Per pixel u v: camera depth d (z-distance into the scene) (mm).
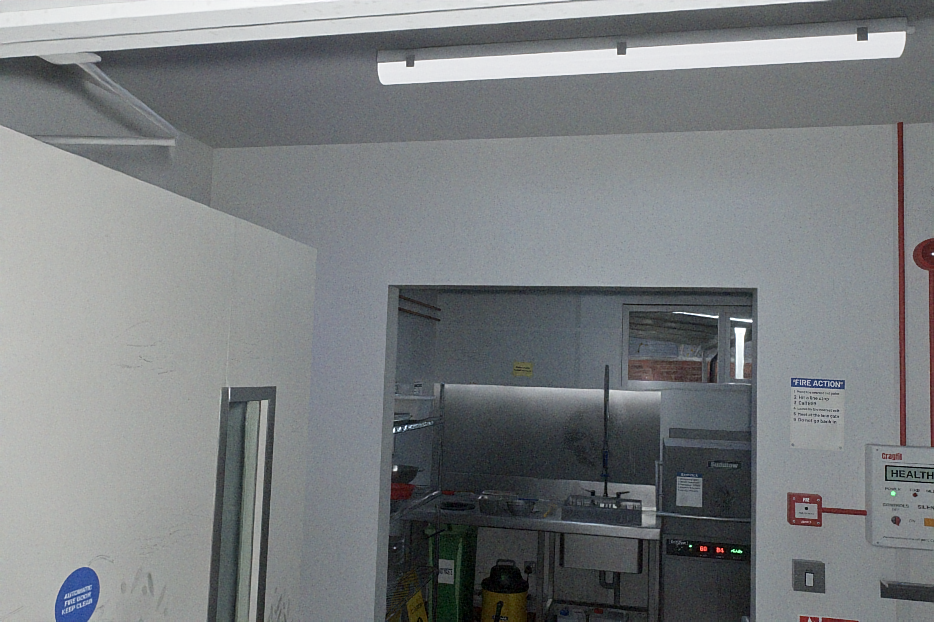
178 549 1184
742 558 4506
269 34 602
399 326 4961
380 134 2571
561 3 535
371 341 2610
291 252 1540
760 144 2380
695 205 2409
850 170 2316
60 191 937
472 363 5748
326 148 2707
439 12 555
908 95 2069
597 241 2467
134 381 1077
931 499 2118
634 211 2449
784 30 1679
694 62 1737
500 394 5675
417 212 2612
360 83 2119
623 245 2448
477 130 2494
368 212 2652
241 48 1912
